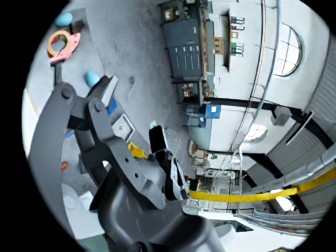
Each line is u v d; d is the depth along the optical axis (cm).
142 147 71.1
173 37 162.5
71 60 14.9
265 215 102.3
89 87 27.5
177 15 144.6
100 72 31.3
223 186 1092.0
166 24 141.0
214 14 142.6
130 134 55.2
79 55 17.6
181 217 5.2
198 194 82.0
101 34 51.2
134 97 130.7
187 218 5.0
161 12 120.6
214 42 198.2
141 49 121.4
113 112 43.7
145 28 111.8
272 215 83.5
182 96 304.9
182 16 134.0
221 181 1148.2
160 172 7.2
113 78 5.8
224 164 752.0
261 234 32.0
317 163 103.6
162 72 199.1
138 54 118.7
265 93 227.4
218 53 217.6
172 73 249.7
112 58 78.7
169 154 11.0
